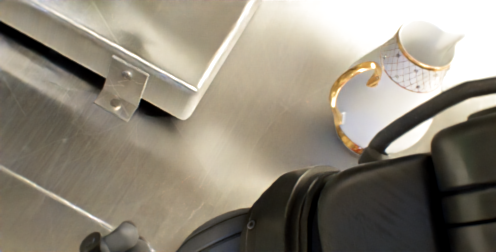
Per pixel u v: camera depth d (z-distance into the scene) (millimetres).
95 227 600
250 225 320
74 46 642
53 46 651
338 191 300
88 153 629
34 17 637
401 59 617
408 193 293
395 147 663
